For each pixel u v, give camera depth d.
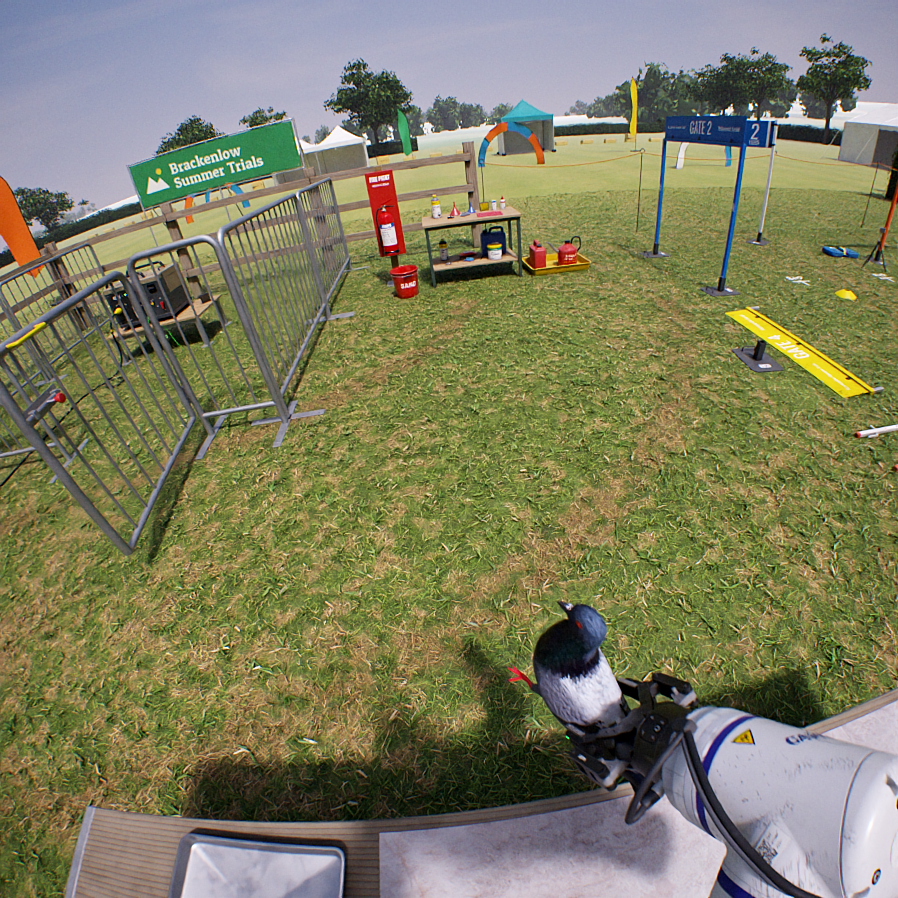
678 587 1.319
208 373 3.093
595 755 0.392
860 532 1.348
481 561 1.508
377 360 2.875
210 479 2.047
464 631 1.299
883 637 1.037
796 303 3.019
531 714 1.074
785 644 1.100
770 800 0.202
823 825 0.167
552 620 1.294
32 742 1.012
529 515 1.654
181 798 0.926
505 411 2.230
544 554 1.500
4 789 0.874
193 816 0.891
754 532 1.431
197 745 1.048
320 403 2.510
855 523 1.383
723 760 0.248
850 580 1.211
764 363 2.337
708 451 1.812
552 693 0.445
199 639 1.335
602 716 0.429
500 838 0.547
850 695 0.939
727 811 0.224
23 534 1.836
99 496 2.030
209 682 1.208
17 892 0.643
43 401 1.159
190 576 1.562
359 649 1.280
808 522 1.411
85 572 1.607
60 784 0.919
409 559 1.533
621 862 0.497
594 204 6.944
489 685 1.153
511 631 1.269
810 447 1.741
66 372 3.726
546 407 2.218
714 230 5.045
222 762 1.011
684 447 1.853
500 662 1.203
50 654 1.282
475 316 3.278
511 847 0.535
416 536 1.632
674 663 1.125
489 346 2.852
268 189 4.366
